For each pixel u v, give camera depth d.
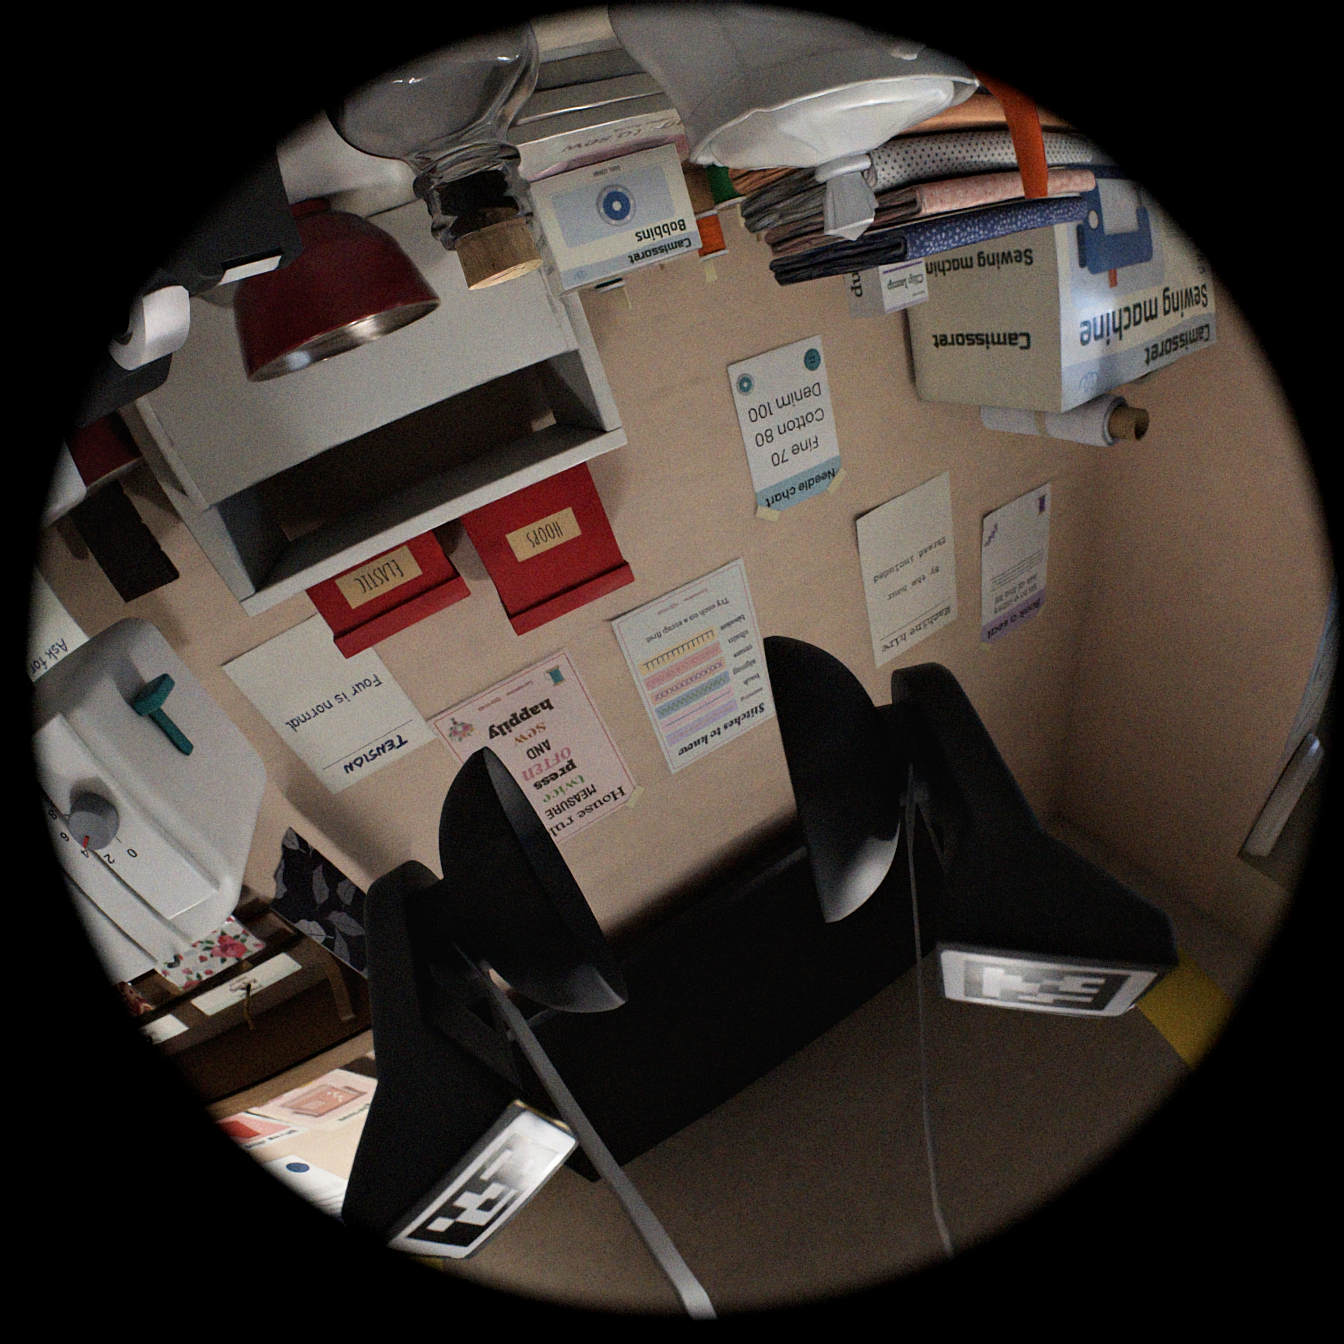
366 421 0.385
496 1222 0.051
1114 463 1.077
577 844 0.903
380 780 0.717
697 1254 1.079
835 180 0.158
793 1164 1.193
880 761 0.067
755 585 0.854
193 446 0.341
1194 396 0.871
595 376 0.459
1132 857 1.501
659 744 0.895
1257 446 0.806
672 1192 1.206
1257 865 1.130
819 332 0.736
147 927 0.220
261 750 0.636
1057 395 0.627
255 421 0.353
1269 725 0.990
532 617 0.593
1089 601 1.289
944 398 0.783
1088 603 1.294
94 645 0.230
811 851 0.062
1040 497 1.068
